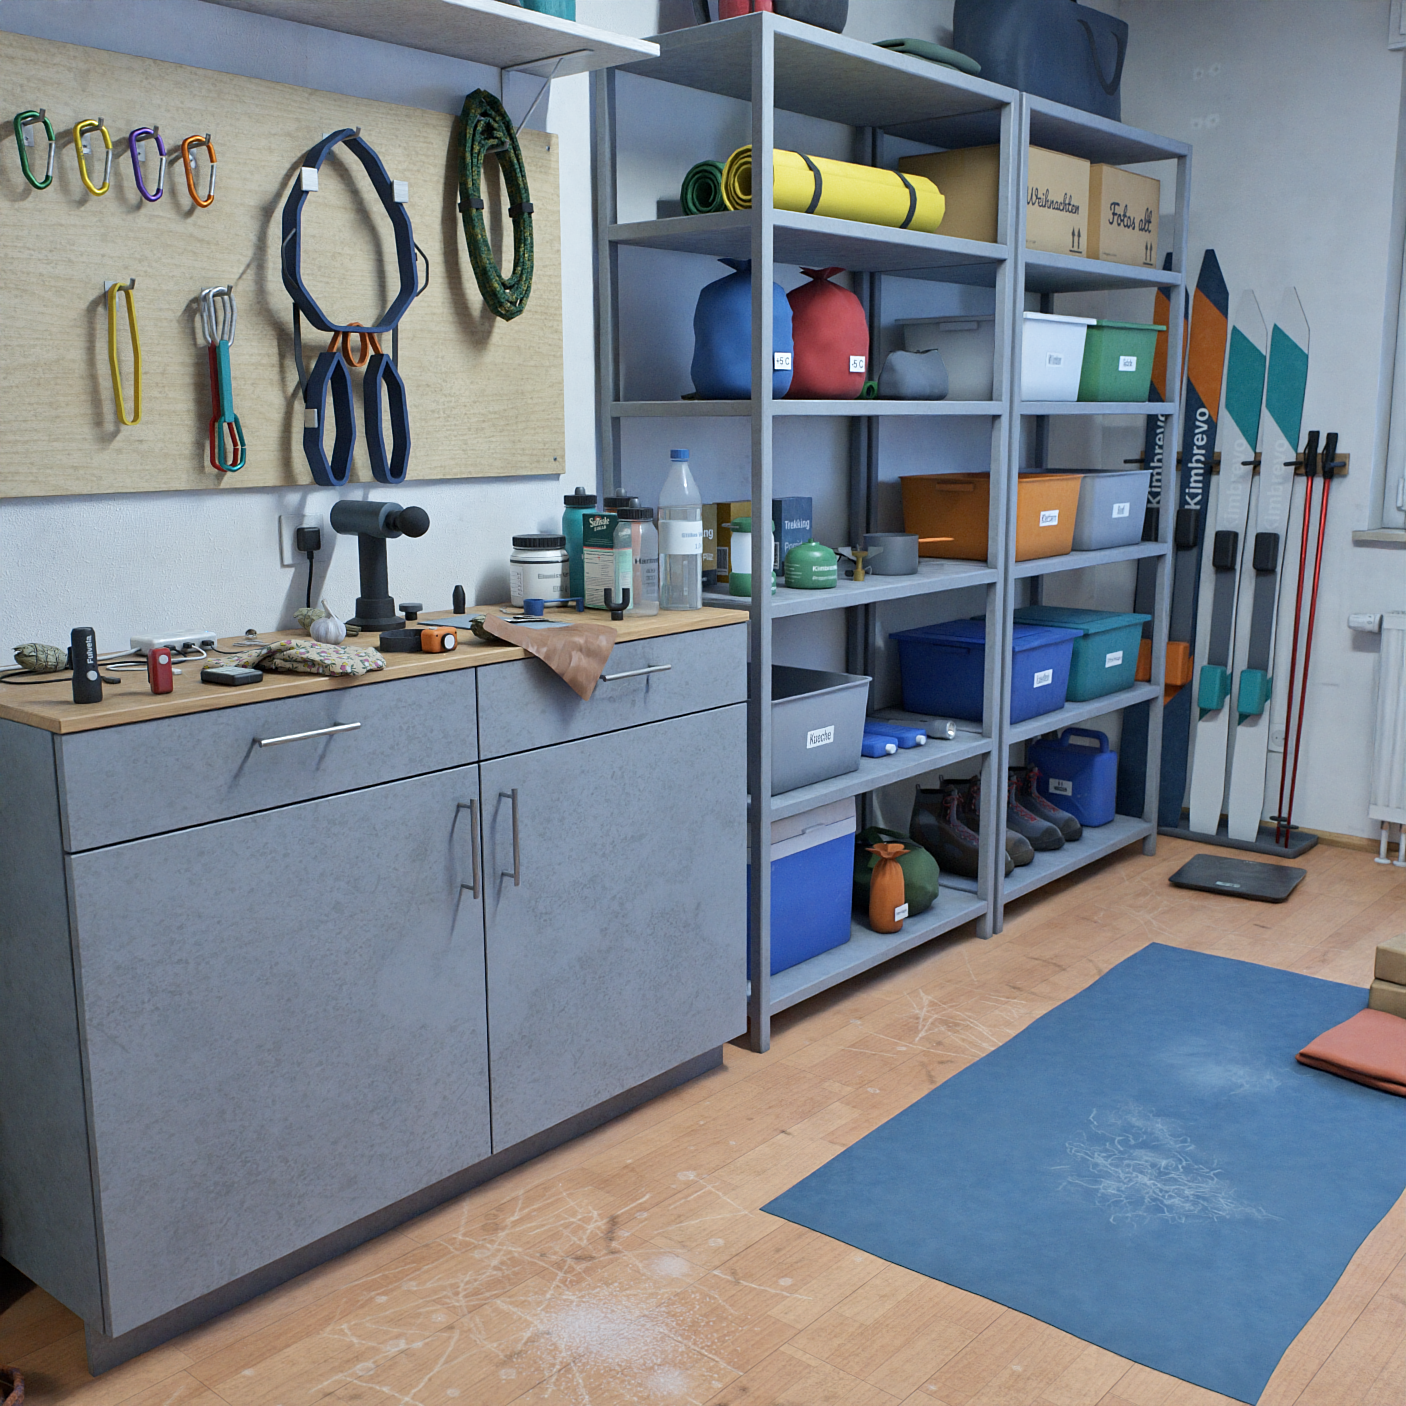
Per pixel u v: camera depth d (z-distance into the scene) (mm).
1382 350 4172
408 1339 2083
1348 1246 2298
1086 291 4242
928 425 3983
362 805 2151
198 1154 2014
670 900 2691
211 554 2441
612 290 2987
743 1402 1946
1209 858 4234
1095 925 3756
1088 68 3677
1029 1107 2760
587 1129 2685
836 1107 2775
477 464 2815
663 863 2664
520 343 2859
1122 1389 1969
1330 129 4164
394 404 2602
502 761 2345
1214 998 3267
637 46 2639
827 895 3266
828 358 3081
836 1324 2112
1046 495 3683
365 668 2097
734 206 2896
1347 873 4169
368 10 2371
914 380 3295
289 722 2042
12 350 2146
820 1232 2348
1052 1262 2255
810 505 3412
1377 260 4133
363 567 2524
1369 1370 2005
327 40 2490
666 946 2697
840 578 3304
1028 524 3640
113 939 1884
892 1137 2650
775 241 2987
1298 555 4387
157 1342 2069
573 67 2765
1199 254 4450
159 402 2323
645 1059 2690
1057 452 4530
